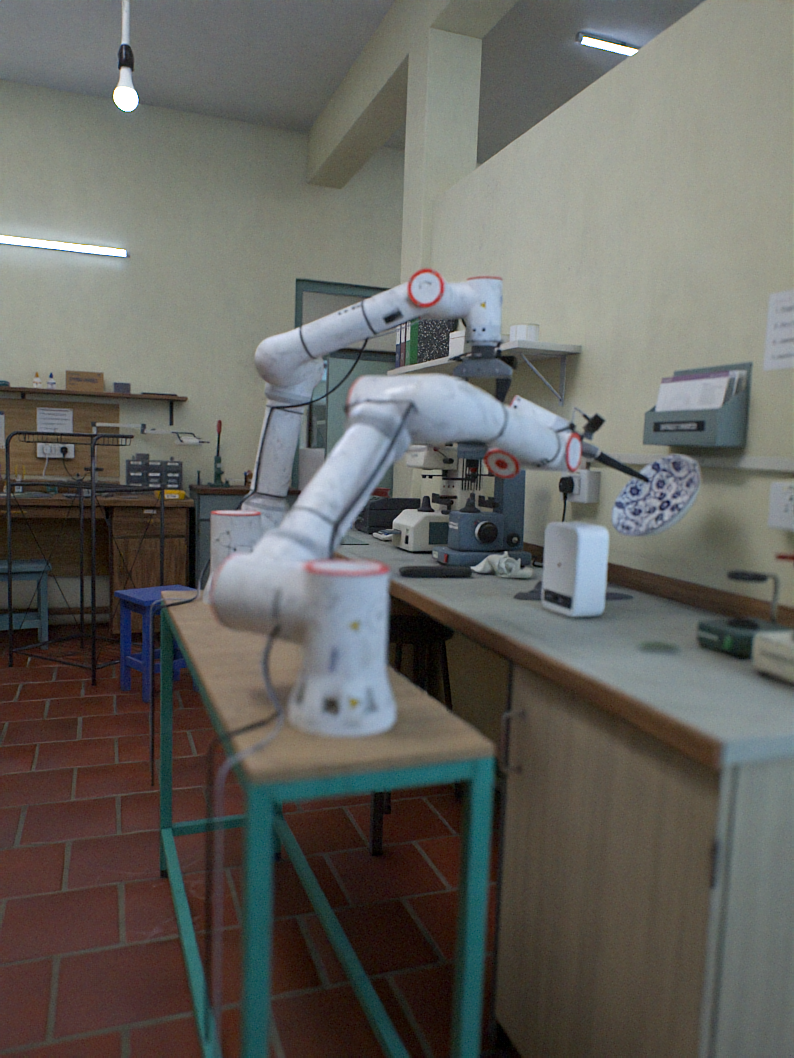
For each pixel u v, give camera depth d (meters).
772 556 1.559
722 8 1.682
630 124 1.978
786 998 1.012
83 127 4.525
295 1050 1.485
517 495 2.273
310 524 1.192
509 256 2.572
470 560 2.185
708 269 1.723
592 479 2.093
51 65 4.174
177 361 4.843
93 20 3.709
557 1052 1.281
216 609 1.155
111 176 4.603
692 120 1.769
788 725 0.976
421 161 3.166
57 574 4.723
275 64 4.071
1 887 1.985
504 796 1.470
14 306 4.511
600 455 1.706
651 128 1.902
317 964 1.738
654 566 1.895
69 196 4.541
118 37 3.858
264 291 4.971
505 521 2.270
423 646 3.049
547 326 2.352
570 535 1.564
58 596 4.767
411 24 3.266
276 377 1.830
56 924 1.842
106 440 4.745
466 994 1.053
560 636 1.412
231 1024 1.546
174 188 4.725
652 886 1.057
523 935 1.385
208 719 3.247
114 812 2.407
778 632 1.218
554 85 4.187
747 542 1.620
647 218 1.917
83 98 4.508
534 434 1.470
